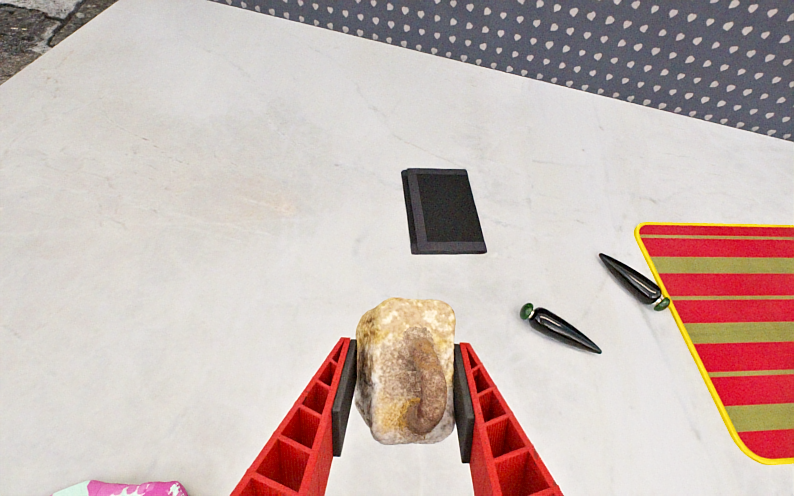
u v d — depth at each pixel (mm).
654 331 419
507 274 438
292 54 618
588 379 382
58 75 531
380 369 106
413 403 105
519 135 573
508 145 558
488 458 80
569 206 506
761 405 384
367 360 114
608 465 341
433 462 327
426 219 455
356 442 329
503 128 577
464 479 323
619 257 469
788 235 518
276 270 408
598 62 614
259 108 541
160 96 531
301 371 355
